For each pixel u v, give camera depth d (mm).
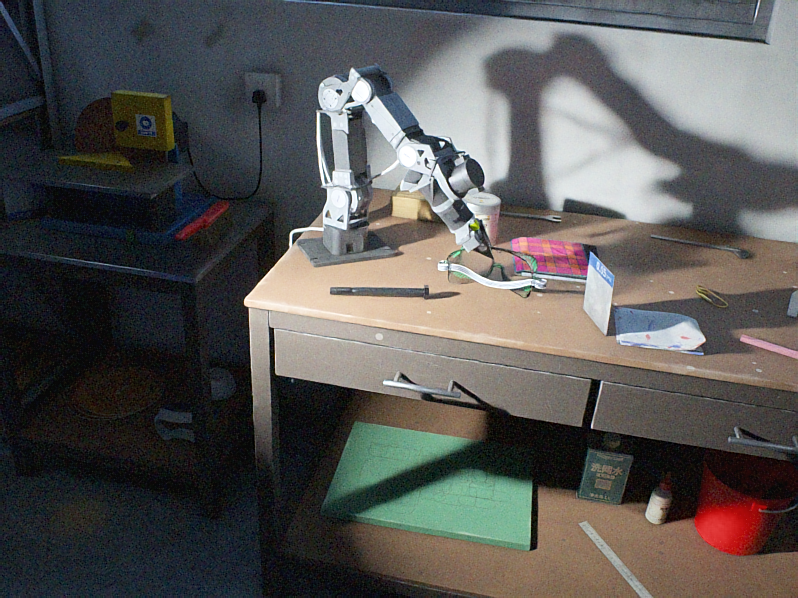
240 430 2039
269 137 1967
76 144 1792
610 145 1785
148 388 2157
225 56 1892
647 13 1694
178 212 1817
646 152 1774
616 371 1256
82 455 1931
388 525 1725
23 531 1848
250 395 2185
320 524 1724
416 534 1713
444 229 1708
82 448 1922
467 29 1736
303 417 2351
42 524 1874
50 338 2421
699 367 1223
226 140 1997
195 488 2032
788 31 1588
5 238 1722
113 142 1767
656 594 1588
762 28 1641
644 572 1643
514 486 1851
